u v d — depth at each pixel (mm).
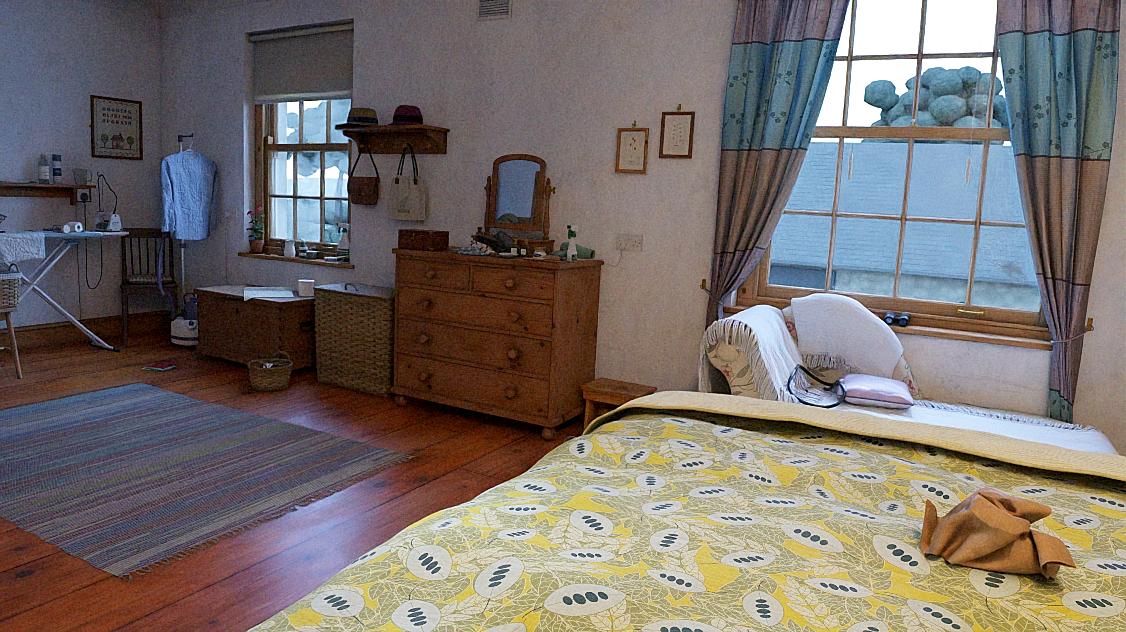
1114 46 2619
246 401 4040
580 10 3817
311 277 5019
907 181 3243
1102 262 2817
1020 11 2760
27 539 2310
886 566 882
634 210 3793
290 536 2478
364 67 4585
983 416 2804
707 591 805
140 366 4678
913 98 3251
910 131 3212
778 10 3226
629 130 3738
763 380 2826
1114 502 1120
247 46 5145
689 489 1146
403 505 2789
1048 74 2726
